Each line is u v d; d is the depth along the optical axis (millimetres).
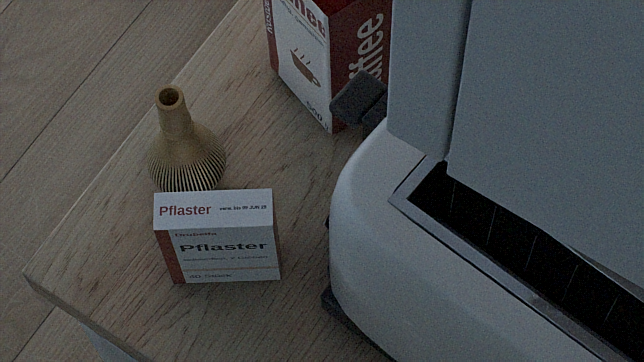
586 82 268
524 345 693
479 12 271
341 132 956
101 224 929
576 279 739
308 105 951
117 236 925
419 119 333
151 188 940
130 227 928
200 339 892
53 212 1925
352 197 733
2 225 1918
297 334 892
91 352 1834
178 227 819
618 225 312
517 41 271
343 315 868
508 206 340
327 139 954
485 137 316
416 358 816
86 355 1832
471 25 277
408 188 733
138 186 941
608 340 775
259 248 853
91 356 1831
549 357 690
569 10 250
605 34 249
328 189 937
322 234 923
